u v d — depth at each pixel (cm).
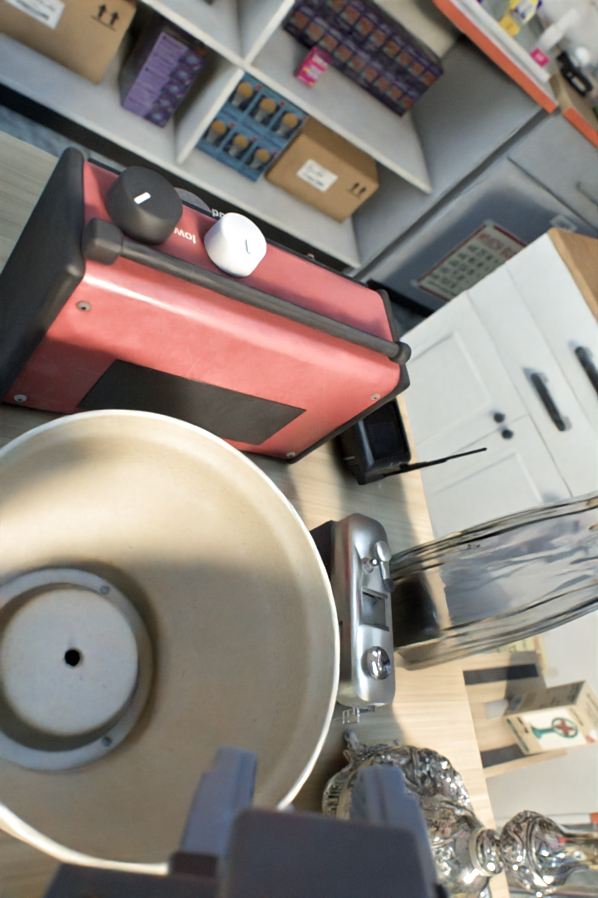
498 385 174.9
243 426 39.1
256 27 161.2
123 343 30.1
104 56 172.4
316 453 48.2
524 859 28.2
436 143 211.1
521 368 170.0
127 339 29.9
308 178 214.7
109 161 185.6
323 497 46.6
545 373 165.9
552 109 178.6
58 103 166.3
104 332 29.2
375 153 192.4
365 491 49.9
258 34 159.3
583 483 163.3
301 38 188.8
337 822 10.7
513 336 170.2
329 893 9.2
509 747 120.6
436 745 43.4
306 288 35.2
